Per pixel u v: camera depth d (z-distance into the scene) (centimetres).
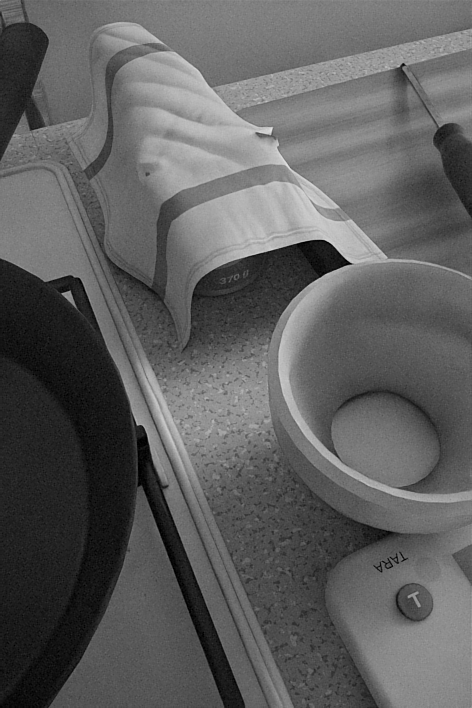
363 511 26.7
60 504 27.5
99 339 26.9
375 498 25.4
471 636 28.9
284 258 43.4
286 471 35.2
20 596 25.4
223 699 26.3
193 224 34.4
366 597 29.7
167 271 38.1
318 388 33.6
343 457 33.7
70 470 28.3
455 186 42.1
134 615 30.0
